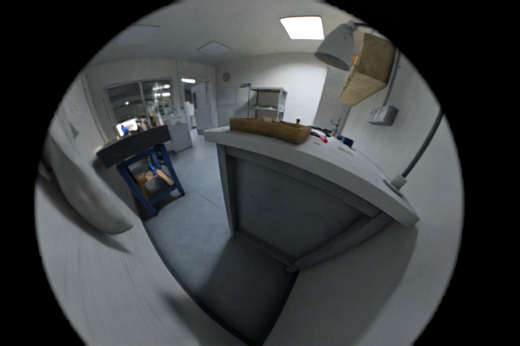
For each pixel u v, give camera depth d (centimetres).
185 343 17.1
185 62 134.8
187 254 81.0
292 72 141.7
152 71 99.6
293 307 43.2
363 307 13.1
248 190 50.6
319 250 42.5
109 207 21.7
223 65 186.0
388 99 18.7
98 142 54.7
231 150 35.1
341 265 31.8
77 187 11.0
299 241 51.5
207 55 128.8
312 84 141.1
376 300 11.2
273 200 45.1
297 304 42.1
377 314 8.7
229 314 53.8
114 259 21.9
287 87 172.1
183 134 233.3
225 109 294.9
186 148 266.1
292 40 71.5
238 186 53.1
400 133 15.9
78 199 11.9
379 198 14.1
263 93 208.6
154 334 12.8
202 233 96.7
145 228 83.4
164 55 84.2
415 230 9.1
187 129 234.6
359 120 57.6
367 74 19.1
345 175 17.0
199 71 178.3
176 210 113.3
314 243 45.6
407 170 10.4
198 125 377.8
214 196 133.4
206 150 255.2
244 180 47.9
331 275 34.1
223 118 323.5
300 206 38.4
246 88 217.0
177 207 116.6
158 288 34.2
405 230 12.0
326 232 37.5
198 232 97.0
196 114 342.7
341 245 30.4
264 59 141.9
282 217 48.2
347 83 52.2
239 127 29.1
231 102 266.7
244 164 41.9
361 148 48.9
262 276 74.2
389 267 12.7
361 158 30.1
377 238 20.8
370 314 10.2
